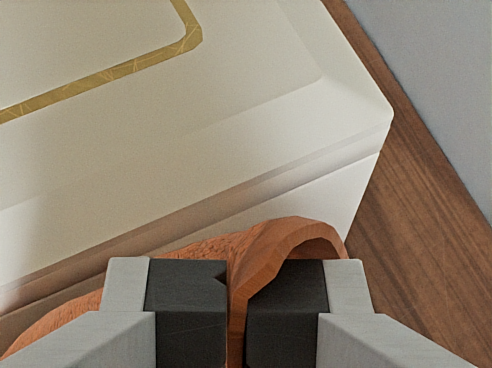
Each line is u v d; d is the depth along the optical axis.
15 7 0.264
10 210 0.243
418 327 0.383
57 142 0.250
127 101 0.256
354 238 0.395
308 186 0.277
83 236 0.247
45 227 0.245
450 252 0.396
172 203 0.252
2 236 0.242
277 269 0.143
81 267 0.253
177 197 0.253
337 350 0.139
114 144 0.251
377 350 0.132
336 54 0.271
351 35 0.430
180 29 0.265
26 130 0.251
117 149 0.251
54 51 0.260
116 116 0.254
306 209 0.289
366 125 0.266
